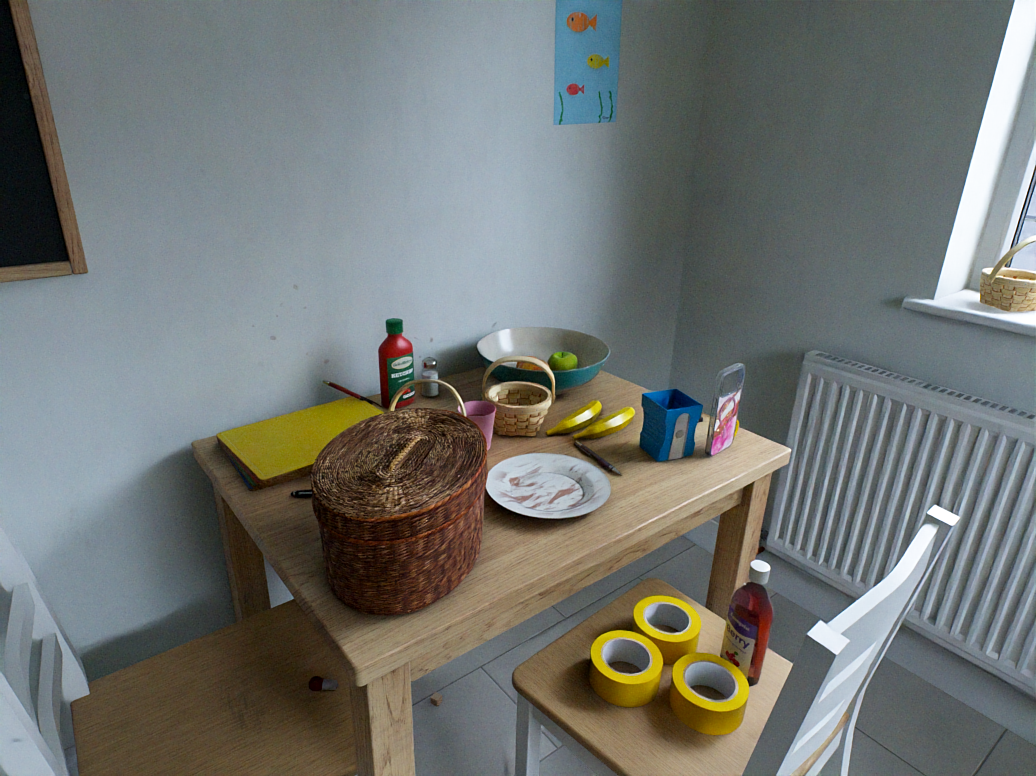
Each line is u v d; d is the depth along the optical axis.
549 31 1.491
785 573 1.984
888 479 1.618
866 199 1.586
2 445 1.099
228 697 1.079
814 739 0.882
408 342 1.381
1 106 0.953
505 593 0.881
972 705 1.639
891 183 1.535
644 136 1.774
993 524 1.452
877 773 1.476
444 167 1.438
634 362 2.052
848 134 1.585
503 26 1.418
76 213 1.061
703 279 1.999
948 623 1.582
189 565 1.368
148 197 1.115
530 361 1.242
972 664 1.618
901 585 0.790
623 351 2.003
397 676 0.831
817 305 1.739
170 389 1.235
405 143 1.365
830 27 1.563
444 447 0.922
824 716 0.829
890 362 1.626
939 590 1.581
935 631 1.604
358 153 1.312
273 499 1.078
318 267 1.335
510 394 1.369
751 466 1.205
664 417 1.177
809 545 1.823
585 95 1.609
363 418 1.305
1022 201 1.509
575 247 1.748
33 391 1.102
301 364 1.379
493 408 1.235
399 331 1.355
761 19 1.687
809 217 1.703
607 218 1.786
